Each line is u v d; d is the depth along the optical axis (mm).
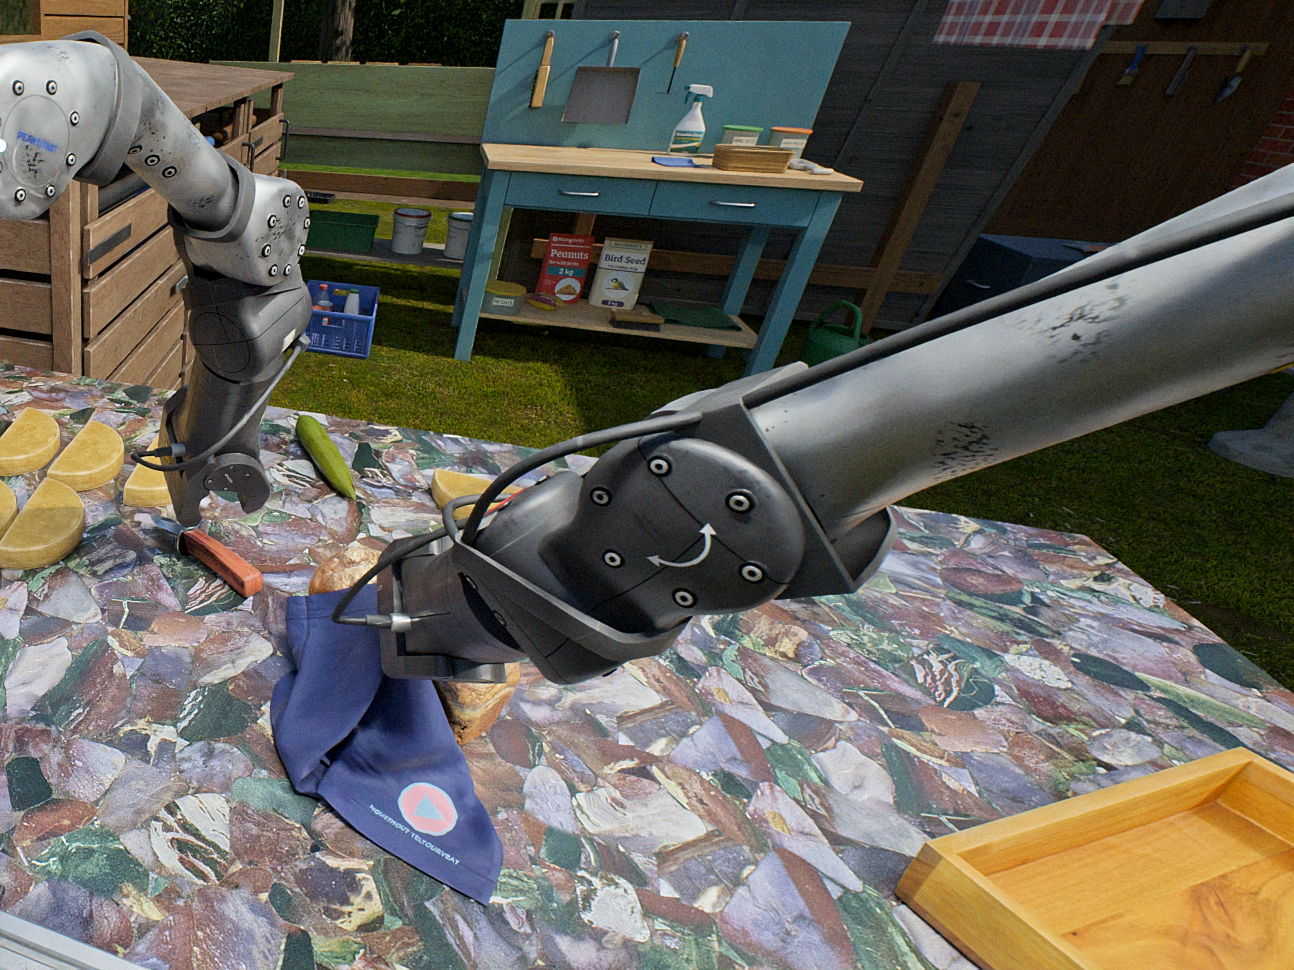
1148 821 541
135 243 1537
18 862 520
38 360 1404
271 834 540
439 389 3157
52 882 508
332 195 6552
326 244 4319
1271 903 495
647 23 3146
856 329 3026
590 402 3055
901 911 498
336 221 4515
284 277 505
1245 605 2004
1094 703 655
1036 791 578
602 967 466
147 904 496
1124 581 801
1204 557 2189
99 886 506
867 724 633
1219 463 2663
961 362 215
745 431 247
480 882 510
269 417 1116
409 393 3120
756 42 3053
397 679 568
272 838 538
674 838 541
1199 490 2516
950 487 2518
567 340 3640
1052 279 191
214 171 438
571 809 561
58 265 1301
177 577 791
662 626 282
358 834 541
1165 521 2354
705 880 515
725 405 249
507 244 4259
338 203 6435
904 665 692
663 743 613
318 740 577
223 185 448
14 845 531
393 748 564
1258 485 2539
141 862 521
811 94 3058
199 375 583
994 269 3402
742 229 3704
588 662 306
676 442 260
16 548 787
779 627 734
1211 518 2370
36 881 509
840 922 492
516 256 4118
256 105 4003
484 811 545
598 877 516
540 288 3523
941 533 875
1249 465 2657
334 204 6384
